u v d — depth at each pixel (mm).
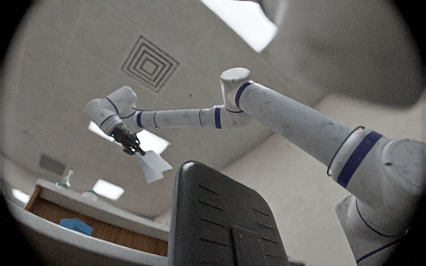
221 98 2568
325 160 461
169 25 1977
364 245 410
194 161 638
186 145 3133
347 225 478
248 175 2956
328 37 121
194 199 496
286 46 155
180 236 399
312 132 480
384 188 328
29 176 3483
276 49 172
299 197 2115
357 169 376
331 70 129
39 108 2601
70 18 1863
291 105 553
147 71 2279
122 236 980
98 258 397
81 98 2521
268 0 203
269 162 2754
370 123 1870
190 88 2465
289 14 146
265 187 2578
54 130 2883
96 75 2314
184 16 1924
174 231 409
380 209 347
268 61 2249
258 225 597
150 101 2581
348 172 392
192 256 377
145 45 2104
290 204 2158
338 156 418
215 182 607
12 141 3041
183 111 912
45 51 2071
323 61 130
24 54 2061
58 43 2026
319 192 1961
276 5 186
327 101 2474
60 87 2398
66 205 860
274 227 651
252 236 514
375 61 110
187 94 2521
